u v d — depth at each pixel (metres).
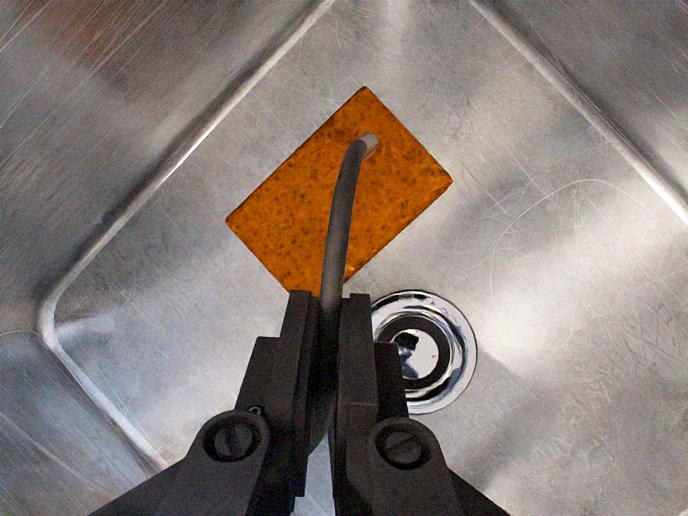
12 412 0.203
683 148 0.187
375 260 0.232
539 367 0.227
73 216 0.211
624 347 0.223
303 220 0.200
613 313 0.223
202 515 0.056
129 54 0.158
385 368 0.093
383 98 0.228
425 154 0.194
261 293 0.239
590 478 0.228
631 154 0.217
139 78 0.172
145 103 0.187
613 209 0.220
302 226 0.200
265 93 0.233
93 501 0.202
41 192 0.179
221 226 0.239
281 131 0.233
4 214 0.172
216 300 0.241
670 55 0.155
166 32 0.163
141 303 0.245
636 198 0.219
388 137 0.195
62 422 0.221
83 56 0.143
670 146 0.193
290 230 0.201
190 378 0.245
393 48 0.226
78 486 0.202
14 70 0.128
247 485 0.060
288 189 0.200
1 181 0.158
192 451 0.064
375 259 0.232
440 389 0.231
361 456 0.072
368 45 0.227
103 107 0.169
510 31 0.219
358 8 0.226
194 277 0.242
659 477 0.225
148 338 0.246
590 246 0.222
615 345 0.223
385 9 0.225
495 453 0.232
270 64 0.232
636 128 0.203
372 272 0.233
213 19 0.177
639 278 0.221
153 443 0.249
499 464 0.232
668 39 0.150
